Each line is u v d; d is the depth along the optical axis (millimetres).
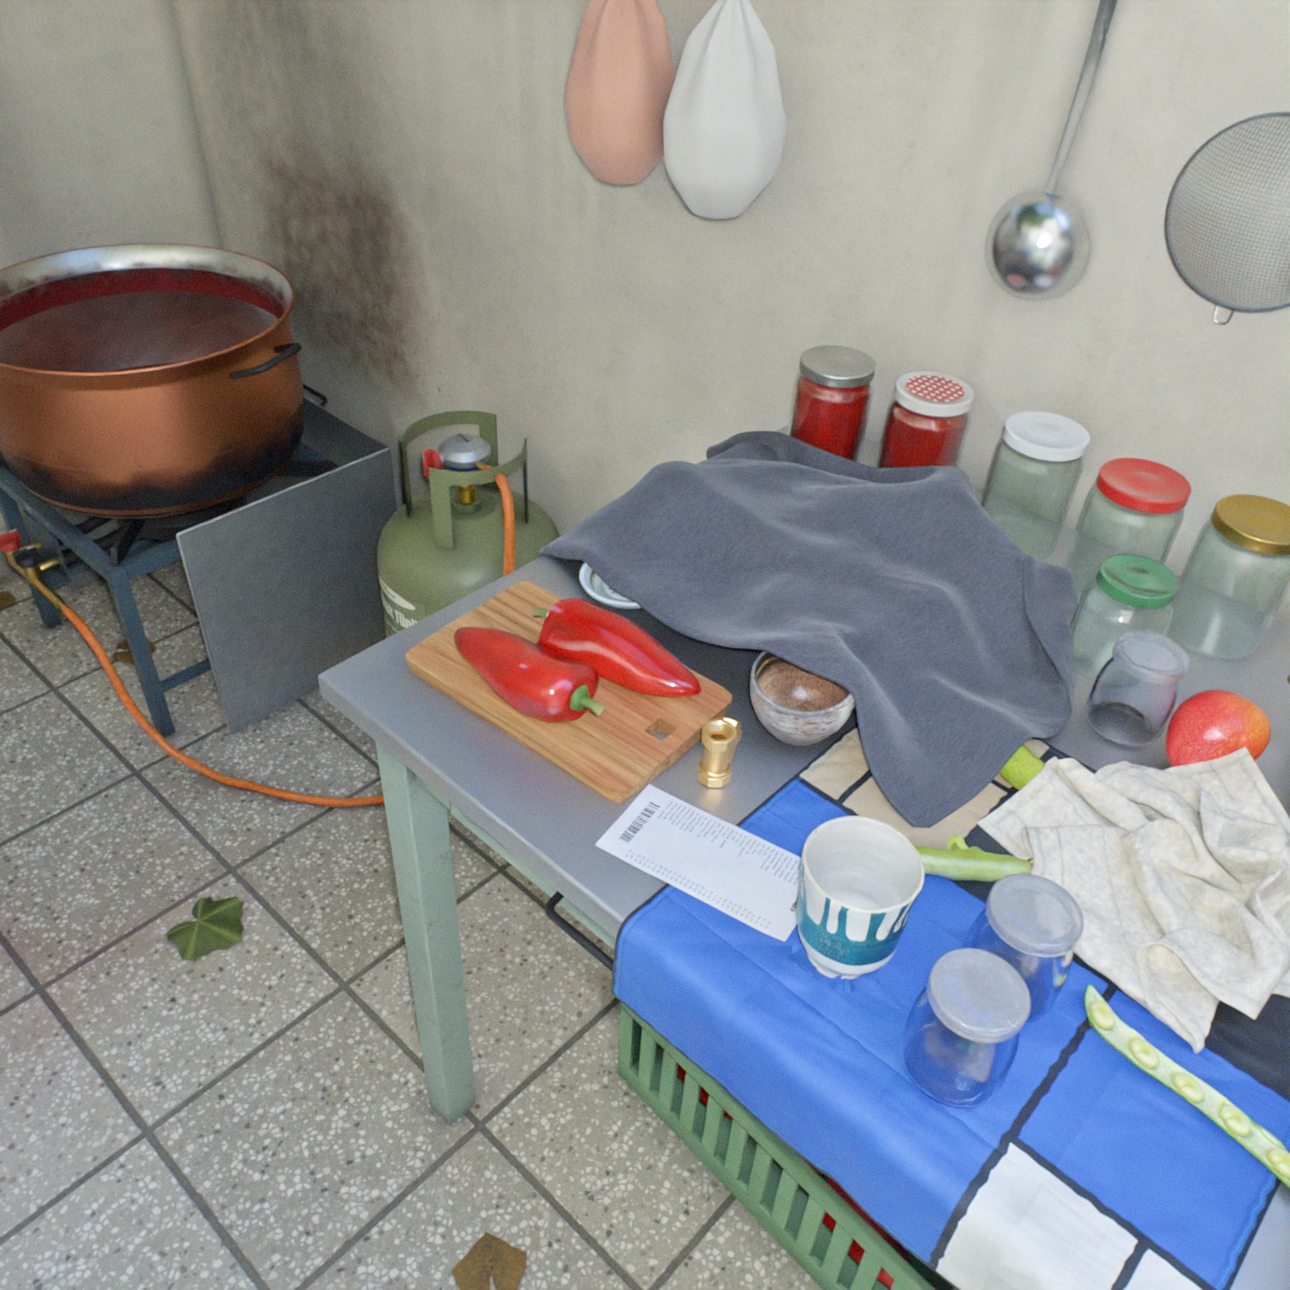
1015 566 1063
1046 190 1095
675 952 782
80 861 1757
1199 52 976
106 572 1751
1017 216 1100
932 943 801
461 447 1653
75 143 2029
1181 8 971
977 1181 669
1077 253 1094
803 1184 1252
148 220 2186
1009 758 919
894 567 1071
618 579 1082
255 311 2013
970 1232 659
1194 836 845
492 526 1713
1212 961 768
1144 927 818
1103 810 888
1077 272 1109
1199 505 1153
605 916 817
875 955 735
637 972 804
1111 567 1008
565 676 906
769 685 966
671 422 1634
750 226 1381
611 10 1183
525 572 1128
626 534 1125
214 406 1721
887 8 1144
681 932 796
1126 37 1009
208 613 1827
